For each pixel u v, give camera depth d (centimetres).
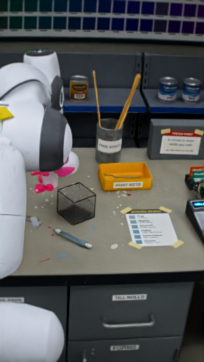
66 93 359.6
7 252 90.4
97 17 354.3
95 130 385.2
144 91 370.2
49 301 157.6
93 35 359.9
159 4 354.4
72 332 164.5
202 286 224.9
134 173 196.0
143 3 353.0
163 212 178.6
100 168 190.1
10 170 91.0
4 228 90.0
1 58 352.8
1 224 89.8
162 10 356.6
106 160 198.8
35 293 155.6
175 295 161.9
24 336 89.0
